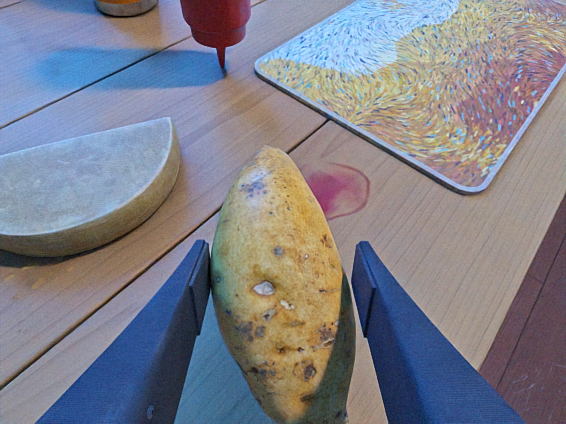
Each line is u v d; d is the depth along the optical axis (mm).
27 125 268
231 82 311
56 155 213
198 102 294
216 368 177
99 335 184
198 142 267
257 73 317
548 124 300
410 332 88
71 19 357
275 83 308
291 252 114
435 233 231
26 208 193
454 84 320
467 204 246
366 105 296
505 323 973
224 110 290
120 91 297
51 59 317
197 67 321
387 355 94
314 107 294
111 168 210
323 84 310
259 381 117
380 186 251
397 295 101
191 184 244
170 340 89
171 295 101
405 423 80
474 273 215
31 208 193
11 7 365
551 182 262
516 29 383
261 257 113
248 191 126
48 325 185
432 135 279
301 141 275
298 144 274
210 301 197
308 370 114
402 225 233
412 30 371
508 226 237
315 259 118
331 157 265
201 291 119
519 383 886
